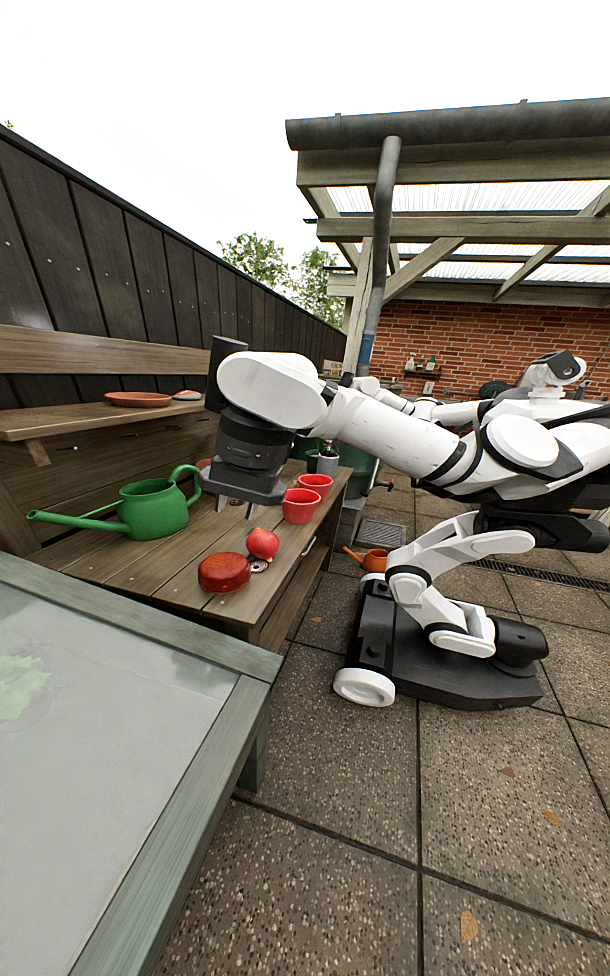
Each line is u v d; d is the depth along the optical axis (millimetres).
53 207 562
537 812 778
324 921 597
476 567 1780
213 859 659
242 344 286
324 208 1477
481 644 953
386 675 961
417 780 821
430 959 568
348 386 878
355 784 799
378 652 964
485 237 1411
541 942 596
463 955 575
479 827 742
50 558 578
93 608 420
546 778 847
